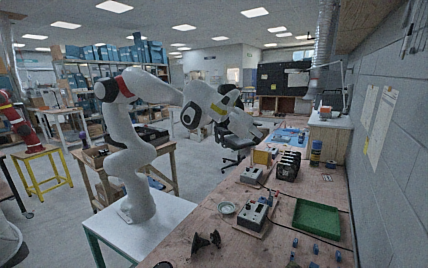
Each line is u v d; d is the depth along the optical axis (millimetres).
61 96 4427
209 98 627
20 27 5363
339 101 1761
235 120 564
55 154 3938
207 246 780
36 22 4977
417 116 444
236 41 8847
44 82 9818
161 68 6662
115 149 1670
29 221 2058
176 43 8788
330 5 1919
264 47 11171
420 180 387
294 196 1076
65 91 4161
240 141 2771
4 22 4269
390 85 682
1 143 4448
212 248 770
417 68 487
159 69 6495
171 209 1043
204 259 725
